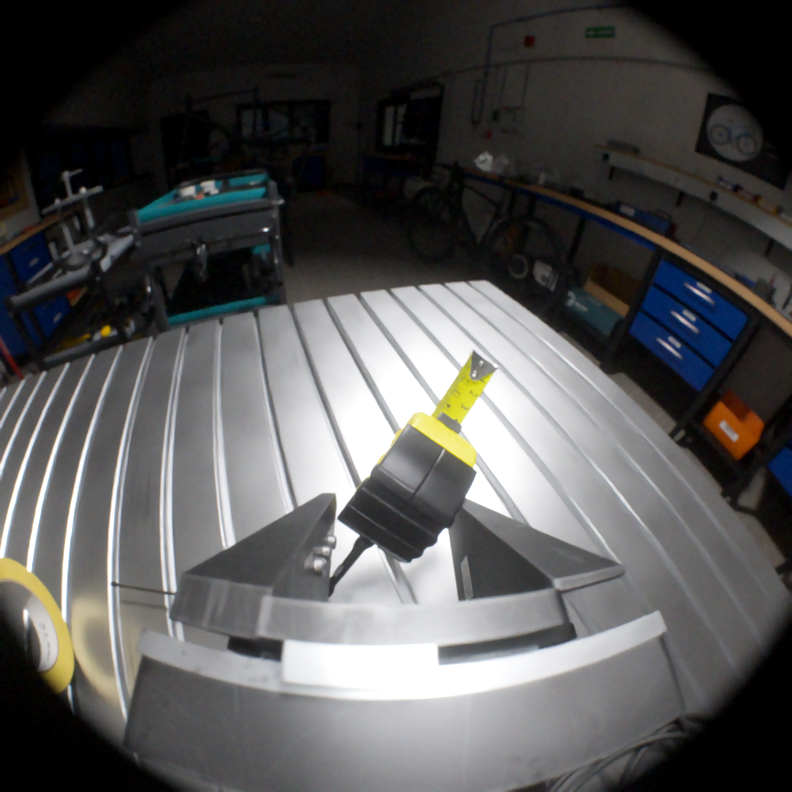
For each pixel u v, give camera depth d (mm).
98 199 2484
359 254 2760
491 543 84
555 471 272
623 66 1116
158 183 4688
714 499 243
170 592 152
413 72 3278
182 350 376
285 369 348
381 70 4005
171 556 191
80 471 213
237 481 239
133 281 1071
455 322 462
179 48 2372
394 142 4611
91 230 567
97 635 119
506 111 2227
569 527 230
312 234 3227
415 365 371
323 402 332
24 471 193
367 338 405
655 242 1116
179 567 177
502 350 412
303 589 69
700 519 226
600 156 1513
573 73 1491
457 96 2776
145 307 673
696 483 261
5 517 146
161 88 3301
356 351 384
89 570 152
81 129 1819
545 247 2557
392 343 416
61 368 314
